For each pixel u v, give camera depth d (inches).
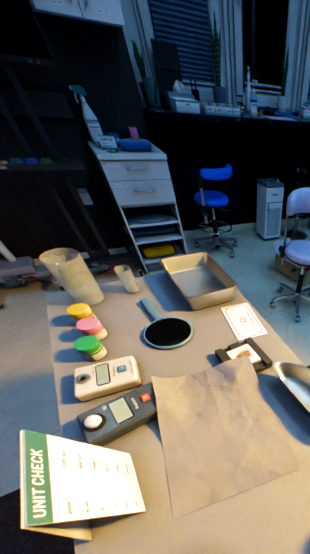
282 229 124.26
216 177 76.45
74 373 15.63
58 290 76.23
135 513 11.95
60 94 57.29
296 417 16.23
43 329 65.32
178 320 20.70
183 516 12.06
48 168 54.10
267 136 92.37
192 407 15.85
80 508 8.65
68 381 16.26
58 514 7.77
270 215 105.02
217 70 73.00
